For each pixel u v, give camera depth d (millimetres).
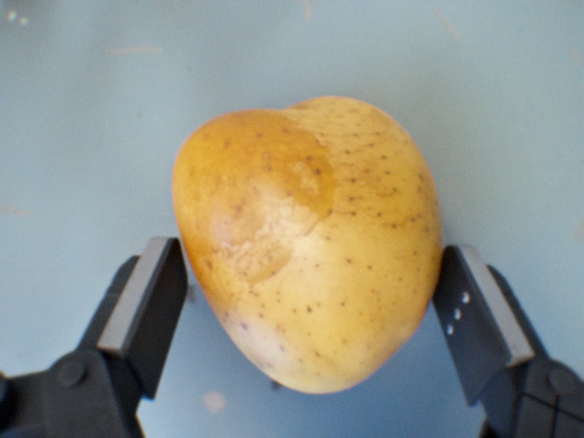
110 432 52
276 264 77
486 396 74
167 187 144
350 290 76
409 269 81
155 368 80
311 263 76
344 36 142
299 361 80
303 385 84
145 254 88
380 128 89
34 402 59
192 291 138
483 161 132
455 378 125
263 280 78
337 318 76
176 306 96
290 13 146
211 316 137
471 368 79
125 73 151
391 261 78
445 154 134
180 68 149
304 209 75
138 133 148
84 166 149
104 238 144
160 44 151
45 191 150
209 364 135
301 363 80
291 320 77
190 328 137
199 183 80
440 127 135
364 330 77
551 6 135
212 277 84
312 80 142
